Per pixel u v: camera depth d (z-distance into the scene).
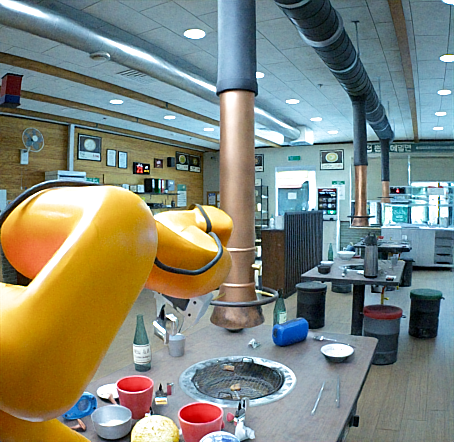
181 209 9.155
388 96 4.557
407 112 5.310
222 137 1.175
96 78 3.883
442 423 1.926
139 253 0.284
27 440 0.240
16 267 0.299
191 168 9.471
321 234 6.883
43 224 0.275
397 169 7.757
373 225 8.184
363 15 2.472
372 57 3.293
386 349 2.892
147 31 2.807
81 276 0.228
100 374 2.758
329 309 4.664
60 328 0.204
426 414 2.065
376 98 3.697
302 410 1.022
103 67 3.562
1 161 4.976
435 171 7.382
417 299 3.485
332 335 1.662
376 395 2.403
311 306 3.920
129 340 3.557
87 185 0.330
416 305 3.494
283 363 1.370
